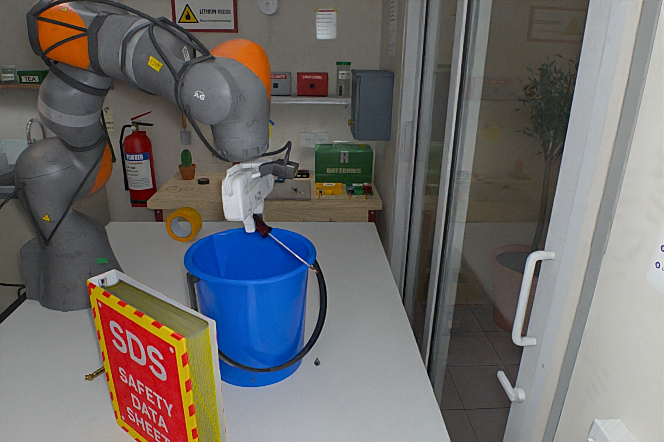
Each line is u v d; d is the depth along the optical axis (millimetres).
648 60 442
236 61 759
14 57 2368
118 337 727
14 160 2557
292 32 2400
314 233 1752
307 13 2370
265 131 832
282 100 2310
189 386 632
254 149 828
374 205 2183
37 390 925
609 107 551
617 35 538
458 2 1162
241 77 756
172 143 2578
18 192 1111
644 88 489
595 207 581
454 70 1202
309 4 2355
